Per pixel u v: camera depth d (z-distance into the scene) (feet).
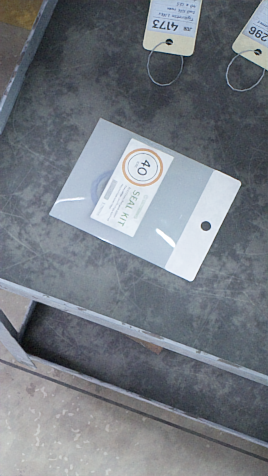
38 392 5.980
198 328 3.127
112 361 5.156
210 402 5.076
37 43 3.281
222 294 3.128
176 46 3.219
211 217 3.151
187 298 3.140
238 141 3.169
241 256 3.133
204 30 3.219
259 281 3.118
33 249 3.214
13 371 6.010
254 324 3.107
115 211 3.138
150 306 3.152
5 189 3.245
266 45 3.183
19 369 6.007
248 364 3.098
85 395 5.945
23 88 3.272
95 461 5.900
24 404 5.983
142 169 3.141
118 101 3.229
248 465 5.792
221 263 3.138
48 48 3.276
